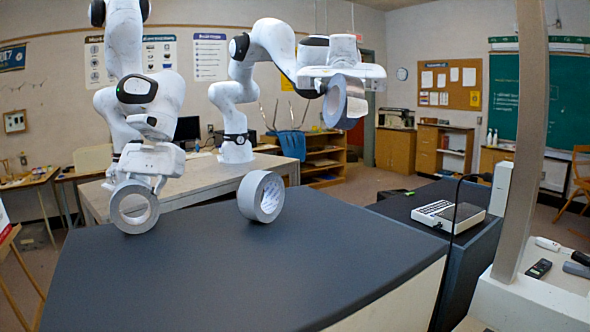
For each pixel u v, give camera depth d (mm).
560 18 2348
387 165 4984
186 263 504
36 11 2082
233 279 460
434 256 513
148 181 1026
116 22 638
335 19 4261
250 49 1006
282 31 870
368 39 4709
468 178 3958
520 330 476
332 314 376
